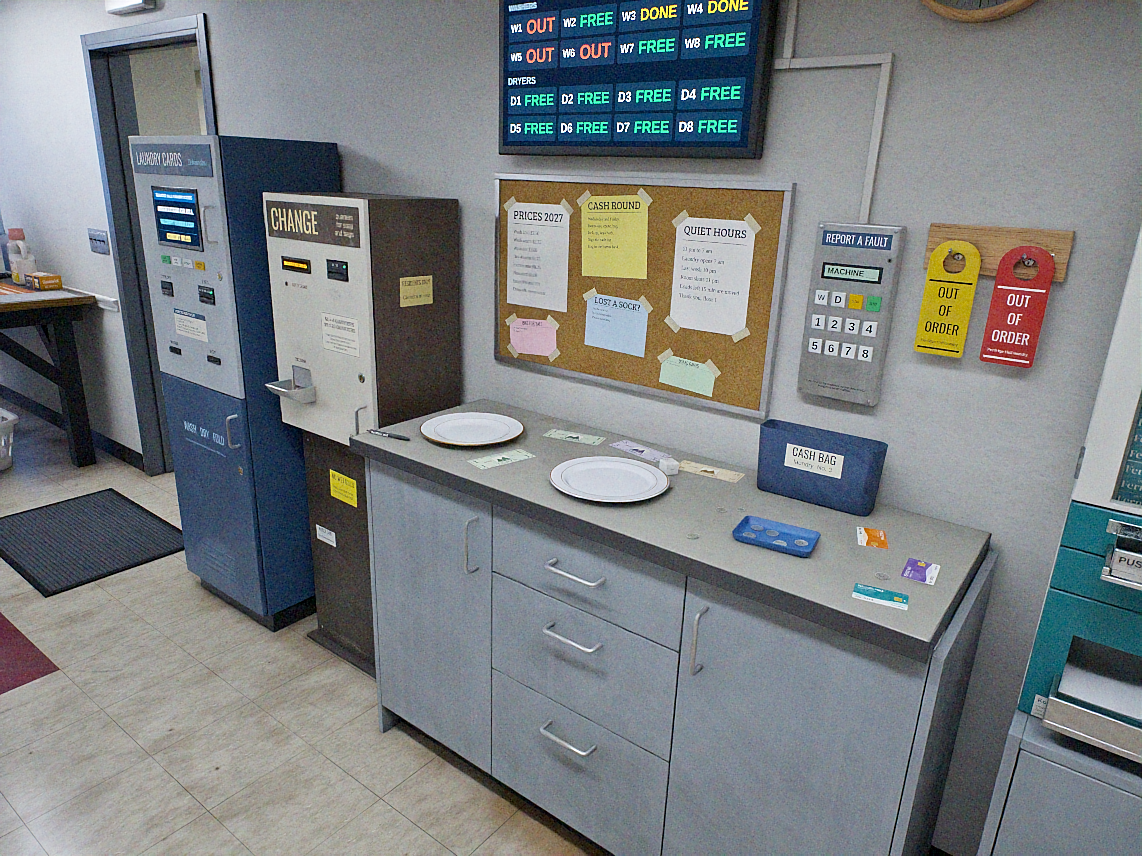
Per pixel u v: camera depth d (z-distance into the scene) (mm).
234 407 2436
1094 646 1292
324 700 2375
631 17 1722
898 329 1586
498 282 2200
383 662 2153
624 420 2068
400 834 1905
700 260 1802
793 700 1362
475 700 1933
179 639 2653
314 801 1995
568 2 1811
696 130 1689
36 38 3685
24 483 3877
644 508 1592
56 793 1991
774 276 1703
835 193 1600
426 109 2248
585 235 1984
